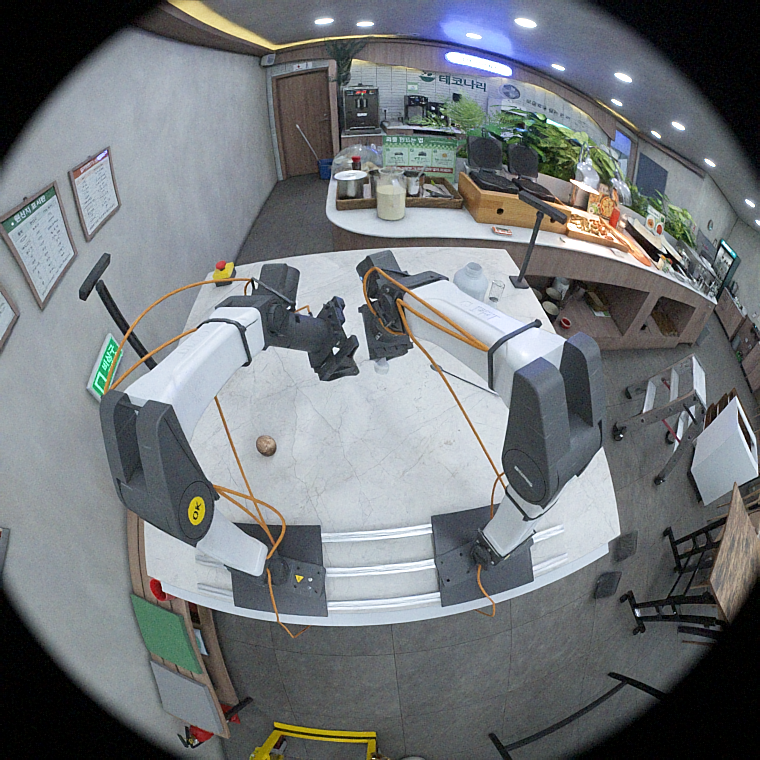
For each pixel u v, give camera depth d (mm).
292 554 500
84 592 314
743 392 1516
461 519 537
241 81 1617
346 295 927
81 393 759
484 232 1193
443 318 275
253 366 782
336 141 3061
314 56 1967
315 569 477
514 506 297
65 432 606
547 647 828
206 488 222
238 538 312
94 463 780
